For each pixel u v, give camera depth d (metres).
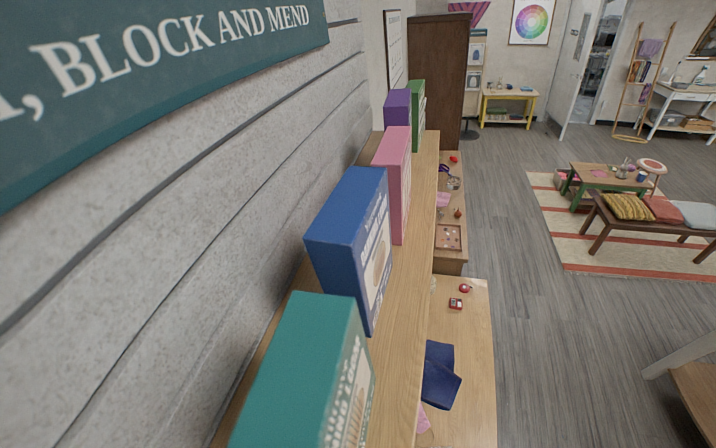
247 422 0.113
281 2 0.276
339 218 0.220
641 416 1.222
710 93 2.886
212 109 0.222
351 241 0.197
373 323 0.305
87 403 0.140
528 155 3.563
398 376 0.271
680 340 1.469
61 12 0.098
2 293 0.096
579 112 4.608
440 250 1.234
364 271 0.237
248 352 0.300
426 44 1.561
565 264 2.124
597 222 2.428
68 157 0.114
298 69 0.355
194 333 0.222
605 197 1.991
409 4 1.576
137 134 0.160
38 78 0.095
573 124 4.214
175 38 0.164
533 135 4.022
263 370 0.132
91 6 0.109
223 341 0.259
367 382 0.218
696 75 3.132
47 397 0.111
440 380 0.869
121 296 0.158
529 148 3.712
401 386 0.263
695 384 1.119
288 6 0.291
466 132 4.223
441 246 1.245
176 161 0.193
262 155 0.301
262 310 0.325
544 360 1.593
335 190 0.254
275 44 0.279
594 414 1.296
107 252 0.148
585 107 4.788
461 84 1.671
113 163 0.147
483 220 2.683
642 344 1.517
